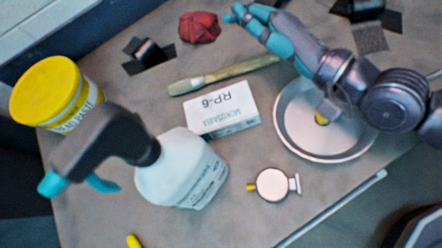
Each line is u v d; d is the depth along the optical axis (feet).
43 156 1.713
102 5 1.805
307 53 1.055
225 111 1.354
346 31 1.524
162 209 1.357
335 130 1.283
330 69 1.022
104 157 0.617
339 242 3.554
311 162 1.266
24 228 1.827
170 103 1.630
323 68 1.044
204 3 1.936
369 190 3.722
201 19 1.663
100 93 1.712
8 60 1.764
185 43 1.813
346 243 3.529
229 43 1.712
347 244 3.522
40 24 1.836
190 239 1.259
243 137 1.410
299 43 1.064
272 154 1.331
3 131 2.179
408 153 3.793
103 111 0.587
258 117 1.337
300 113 1.366
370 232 3.512
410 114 0.891
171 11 1.992
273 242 1.164
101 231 1.392
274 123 1.398
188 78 1.593
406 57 1.365
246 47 1.662
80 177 0.588
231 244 1.204
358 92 0.977
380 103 0.926
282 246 1.370
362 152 1.135
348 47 1.476
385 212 3.563
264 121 1.418
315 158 1.180
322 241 3.609
